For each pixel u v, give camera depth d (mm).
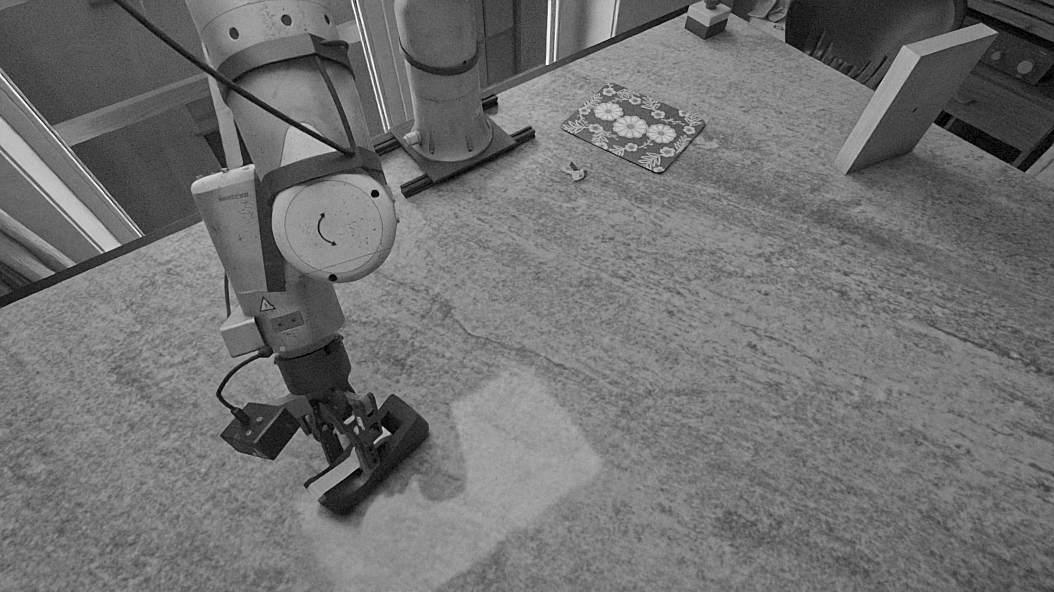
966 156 1028
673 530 659
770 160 1033
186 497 693
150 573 643
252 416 570
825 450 711
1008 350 790
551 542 654
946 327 814
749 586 622
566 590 624
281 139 424
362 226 442
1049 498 671
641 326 826
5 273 1400
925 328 814
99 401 773
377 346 816
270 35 403
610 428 734
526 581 630
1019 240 908
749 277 875
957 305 836
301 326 570
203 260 920
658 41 1277
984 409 739
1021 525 654
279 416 556
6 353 822
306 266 442
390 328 834
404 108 2135
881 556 637
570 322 833
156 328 843
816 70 1197
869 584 621
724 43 1266
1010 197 965
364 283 884
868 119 924
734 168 1022
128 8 302
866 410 741
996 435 718
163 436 741
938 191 977
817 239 918
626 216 958
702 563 637
